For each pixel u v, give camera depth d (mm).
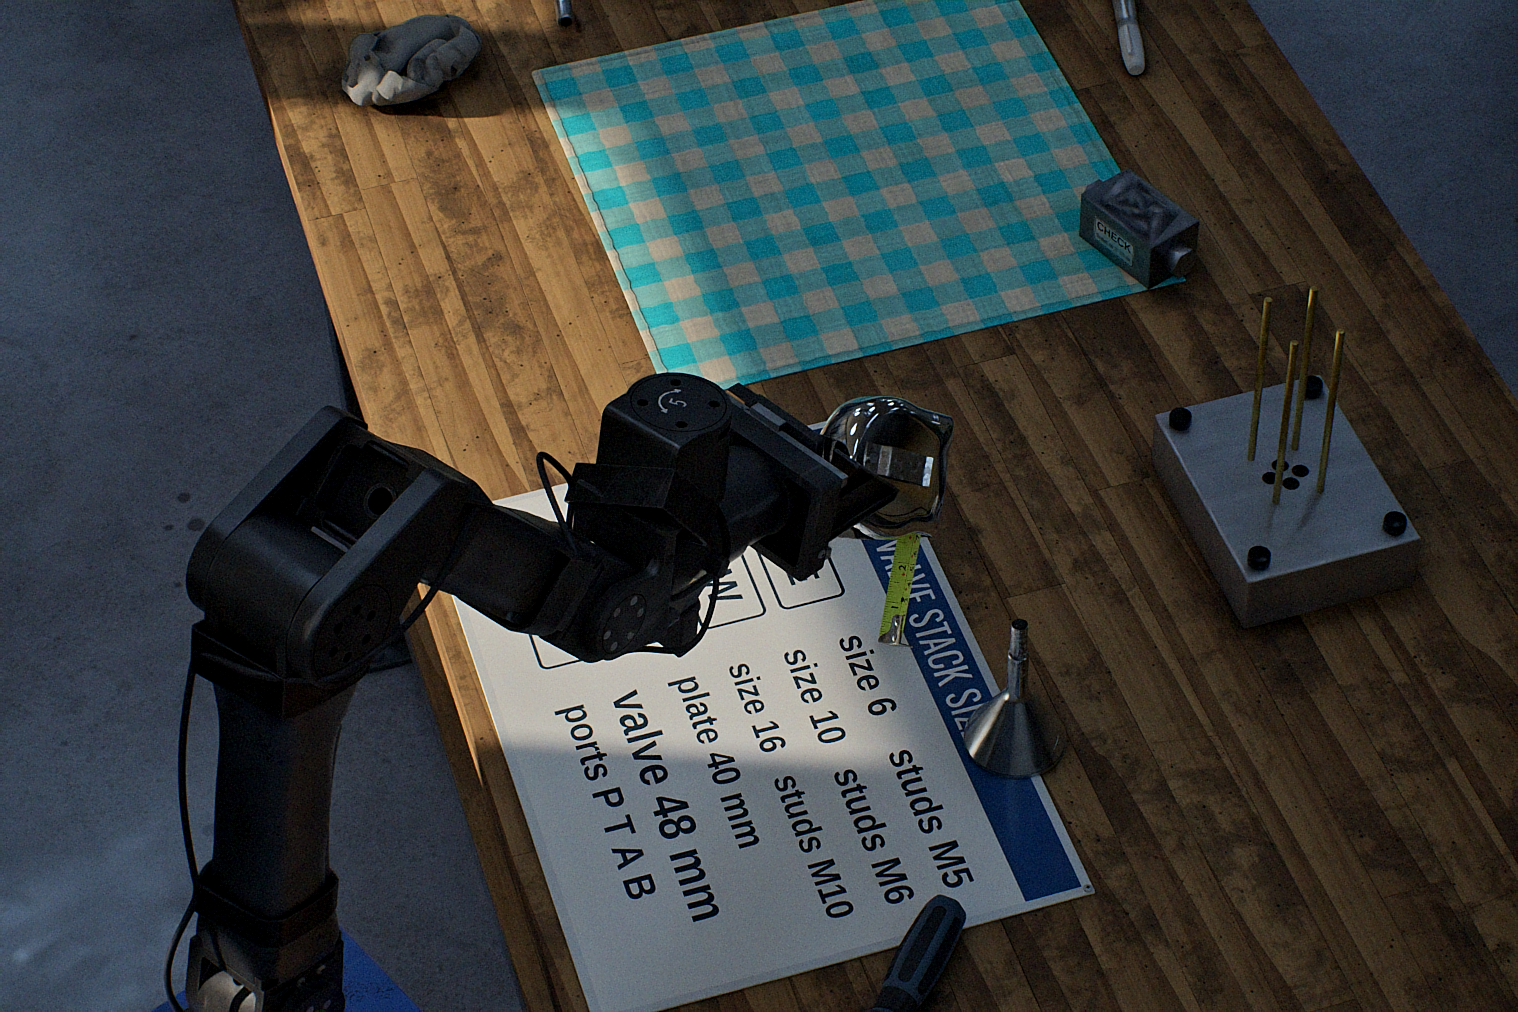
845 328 2312
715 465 1839
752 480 1911
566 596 1773
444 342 2318
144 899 3070
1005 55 2517
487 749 2060
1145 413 2246
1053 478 2206
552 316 2333
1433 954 1927
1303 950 1932
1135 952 1936
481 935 3029
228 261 3686
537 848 2002
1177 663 2089
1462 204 3684
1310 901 1957
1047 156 2433
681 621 1930
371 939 3030
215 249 3701
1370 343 2286
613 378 2287
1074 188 2407
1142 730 2052
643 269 2362
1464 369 2265
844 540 2170
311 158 2462
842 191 2414
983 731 2028
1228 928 1945
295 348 3584
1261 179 2410
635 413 1827
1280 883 1967
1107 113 2467
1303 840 1988
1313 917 1949
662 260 2368
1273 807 2007
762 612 2128
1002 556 2158
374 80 2481
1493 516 2168
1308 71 3855
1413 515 2171
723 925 1957
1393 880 1965
